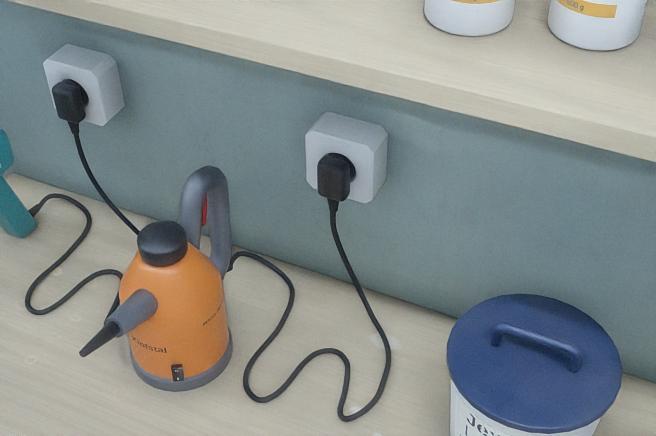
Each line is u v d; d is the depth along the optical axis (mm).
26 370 1058
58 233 1238
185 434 989
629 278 958
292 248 1170
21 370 1058
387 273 1120
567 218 945
